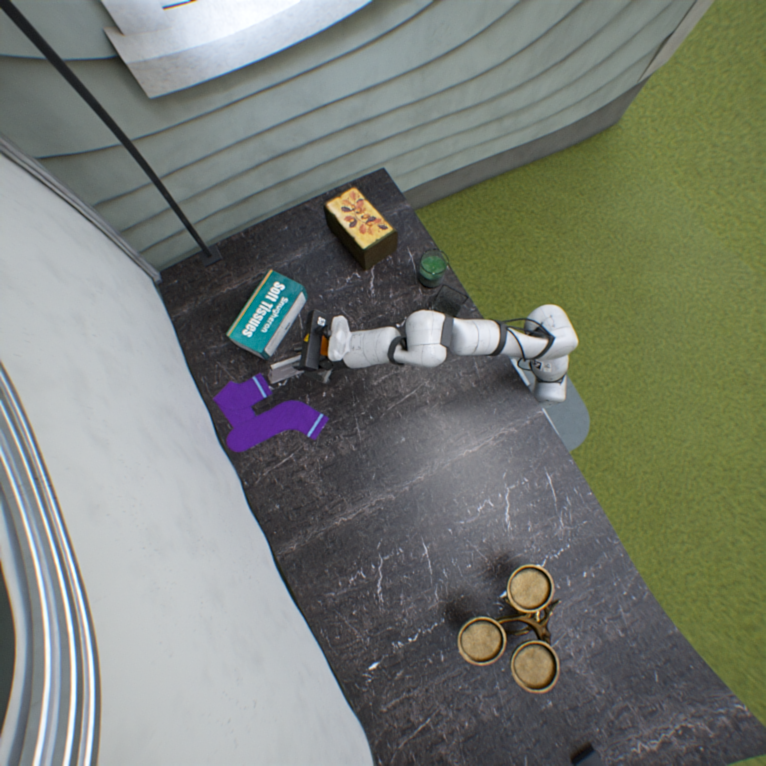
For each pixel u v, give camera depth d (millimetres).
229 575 763
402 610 1025
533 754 953
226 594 714
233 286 1228
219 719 523
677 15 1848
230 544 839
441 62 1321
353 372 1166
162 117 1050
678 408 1851
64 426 509
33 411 475
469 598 1030
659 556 1703
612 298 1976
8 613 489
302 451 1116
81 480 487
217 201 1401
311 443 1121
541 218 2078
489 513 1078
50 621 368
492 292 1983
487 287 1989
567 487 1091
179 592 571
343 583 1040
